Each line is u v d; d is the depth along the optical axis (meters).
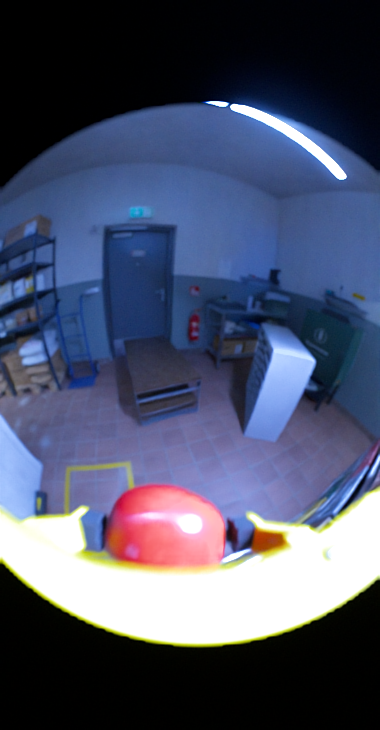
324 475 1.051
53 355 1.728
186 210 1.592
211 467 1.202
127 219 1.428
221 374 2.418
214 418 1.674
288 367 1.049
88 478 0.950
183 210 1.582
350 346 1.266
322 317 1.527
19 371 1.365
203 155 0.787
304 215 1.461
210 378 2.307
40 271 1.283
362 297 1.222
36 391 1.597
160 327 2.716
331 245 1.340
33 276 0.956
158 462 1.200
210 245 2.016
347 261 1.229
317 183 0.743
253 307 2.791
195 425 1.579
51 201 0.689
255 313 2.221
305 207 1.350
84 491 0.847
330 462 1.158
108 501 0.841
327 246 1.407
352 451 1.214
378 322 1.099
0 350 1.415
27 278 0.949
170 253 2.013
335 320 1.371
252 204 1.709
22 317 1.151
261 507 0.898
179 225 1.712
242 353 2.651
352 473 0.593
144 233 1.788
